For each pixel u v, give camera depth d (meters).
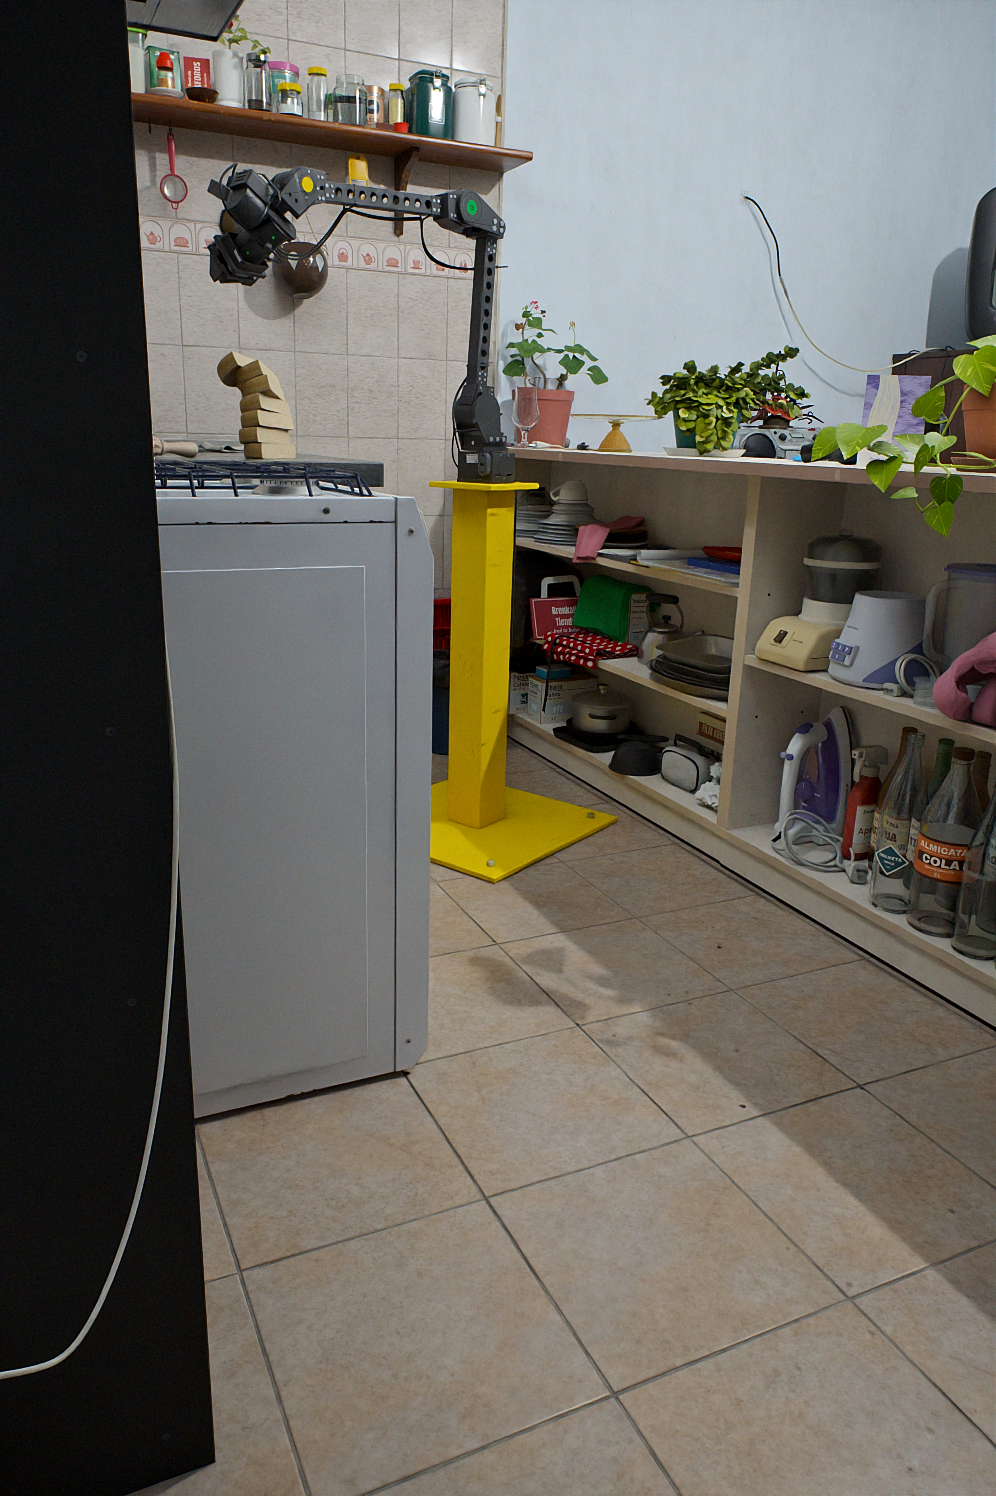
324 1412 1.040
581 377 3.347
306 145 2.829
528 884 2.270
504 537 2.389
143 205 2.707
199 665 1.287
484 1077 1.587
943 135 3.673
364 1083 1.564
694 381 2.473
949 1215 1.329
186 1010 0.851
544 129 3.086
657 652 2.709
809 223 3.543
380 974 1.517
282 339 2.937
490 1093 1.549
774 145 3.411
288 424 2.151
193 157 2.725
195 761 1.317
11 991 0.787
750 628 2.223
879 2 3.431
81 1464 0.925
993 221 3.370
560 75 3.063
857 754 2.123
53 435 0.699
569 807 2.703
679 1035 1.713
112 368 0.703
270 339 2.924
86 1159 0.849
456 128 2.868
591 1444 1.014
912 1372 1.103
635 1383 1.082
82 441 0.707
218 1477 0.973
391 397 3.109
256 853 1.385
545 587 3.046
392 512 1.339
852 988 1.875
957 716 1.719
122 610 0.747
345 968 1.488
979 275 3.421
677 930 2.077
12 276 0.665
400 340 3.075
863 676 1.950
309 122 2.654
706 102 3.274
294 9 2.731
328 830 1.419
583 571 3.250
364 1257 1.236
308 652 1.341
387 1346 1.117
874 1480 0.987
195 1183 0.897
